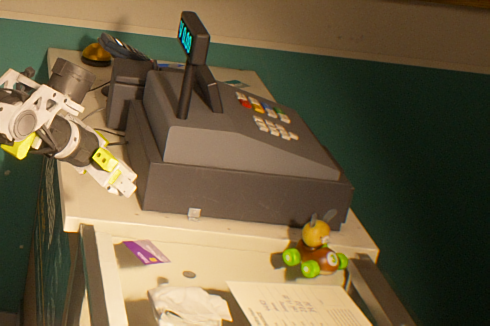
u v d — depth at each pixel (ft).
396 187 10.274
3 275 10.581
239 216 6.570
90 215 6.414
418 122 10.036
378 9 9.645
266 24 9.687
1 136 4.646
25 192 10.260
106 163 4.932
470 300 10.728
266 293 5.744
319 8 9.637
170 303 5.345
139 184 6.751
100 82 8.929
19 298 10.676
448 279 10.640
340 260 6.069
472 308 10.761
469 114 10.012
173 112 6.619
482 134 10.085
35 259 9.639
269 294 5.737
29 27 9.674
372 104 9.968
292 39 9.739
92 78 4.864
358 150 10.133
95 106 8.330
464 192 10.299
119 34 9.704
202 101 6.900
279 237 6.449
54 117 4.834
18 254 10.499
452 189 10.287
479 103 9.973
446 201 10.332
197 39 6.180
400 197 10.313
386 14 9.662
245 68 9.831
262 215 6.569
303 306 5.656
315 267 5.941
